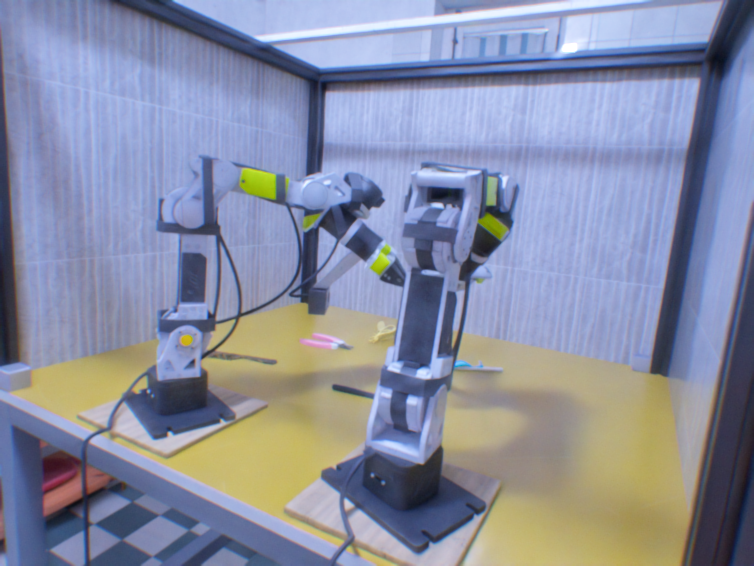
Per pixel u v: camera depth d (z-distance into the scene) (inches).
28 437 35.46
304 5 100.97
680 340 41.01
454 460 28.66
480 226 30.01
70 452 30.96
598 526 23.60
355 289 63.58
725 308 24.23
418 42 90.82
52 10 34.92
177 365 30.00
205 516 25.44
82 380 36.00
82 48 37.07
